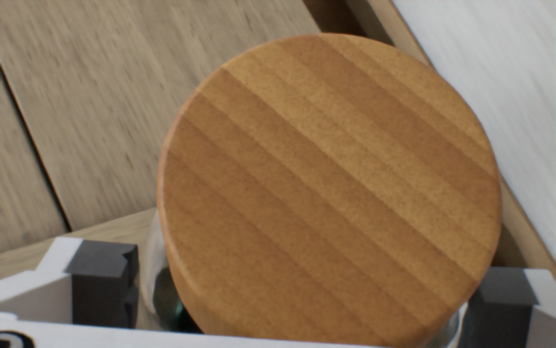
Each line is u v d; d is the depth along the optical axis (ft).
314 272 0.430
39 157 1.429
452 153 0.456
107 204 1.279
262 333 0.418
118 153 1.309
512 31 1.124
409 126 0.460
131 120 1.329
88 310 0.510
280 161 0.450
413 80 0.471
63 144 1.311
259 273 0.428
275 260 0.431
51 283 0.490
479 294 0.512
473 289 0.431
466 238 0.439
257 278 0.427
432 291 0.428
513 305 0.499
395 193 0.446
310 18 1.407
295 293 0.425
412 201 0.445
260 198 0.443
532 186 1.245
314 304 0.424
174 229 0.435
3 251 1.245
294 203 0.442
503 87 1.206
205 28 1.393
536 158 1.202
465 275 0.432
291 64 0.471
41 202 1.274
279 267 0.430
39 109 1.330
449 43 1.302
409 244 0.437
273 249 0.433
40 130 1.318
